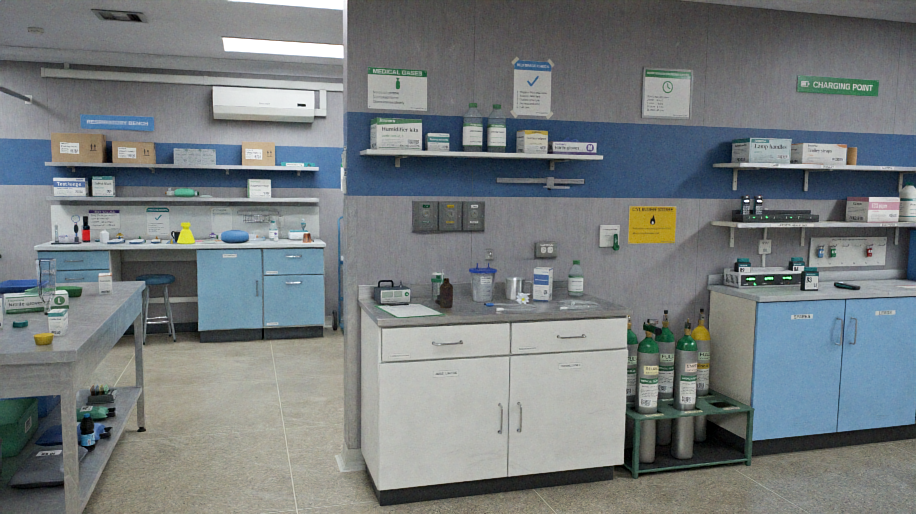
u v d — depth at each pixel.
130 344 6.456
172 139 6.799
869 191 4.497
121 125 6.660
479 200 3.785
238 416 4.526
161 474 3.620
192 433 4.211
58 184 6.384
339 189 7.286
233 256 6.497
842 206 4.450
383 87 3.581
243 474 3.634
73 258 6.131
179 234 6.547
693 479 3.648
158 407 4.683
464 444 3.308
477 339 3.274
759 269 4.227
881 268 4.585
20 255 6.539
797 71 4.258
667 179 4.087
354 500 3.354
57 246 6.069
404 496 3.325
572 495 3.441
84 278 6.171
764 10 4.153
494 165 3.789
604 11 3.875
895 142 4.515
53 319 2.692
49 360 2.466
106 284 3.674
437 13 3.623
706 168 4.151
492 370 3.310
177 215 6.874
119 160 6.466
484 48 3.710
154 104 6.725
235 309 6.549
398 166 3.634
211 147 6.904
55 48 6.349
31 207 6.525
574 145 3.730
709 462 3.771
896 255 4.609
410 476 3.250
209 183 6.932
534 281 3.658
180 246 6.342
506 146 3.797
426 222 3.678
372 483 3.489
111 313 3.172
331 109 7.183
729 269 4.170
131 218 6.763
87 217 6.457
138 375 4.189
